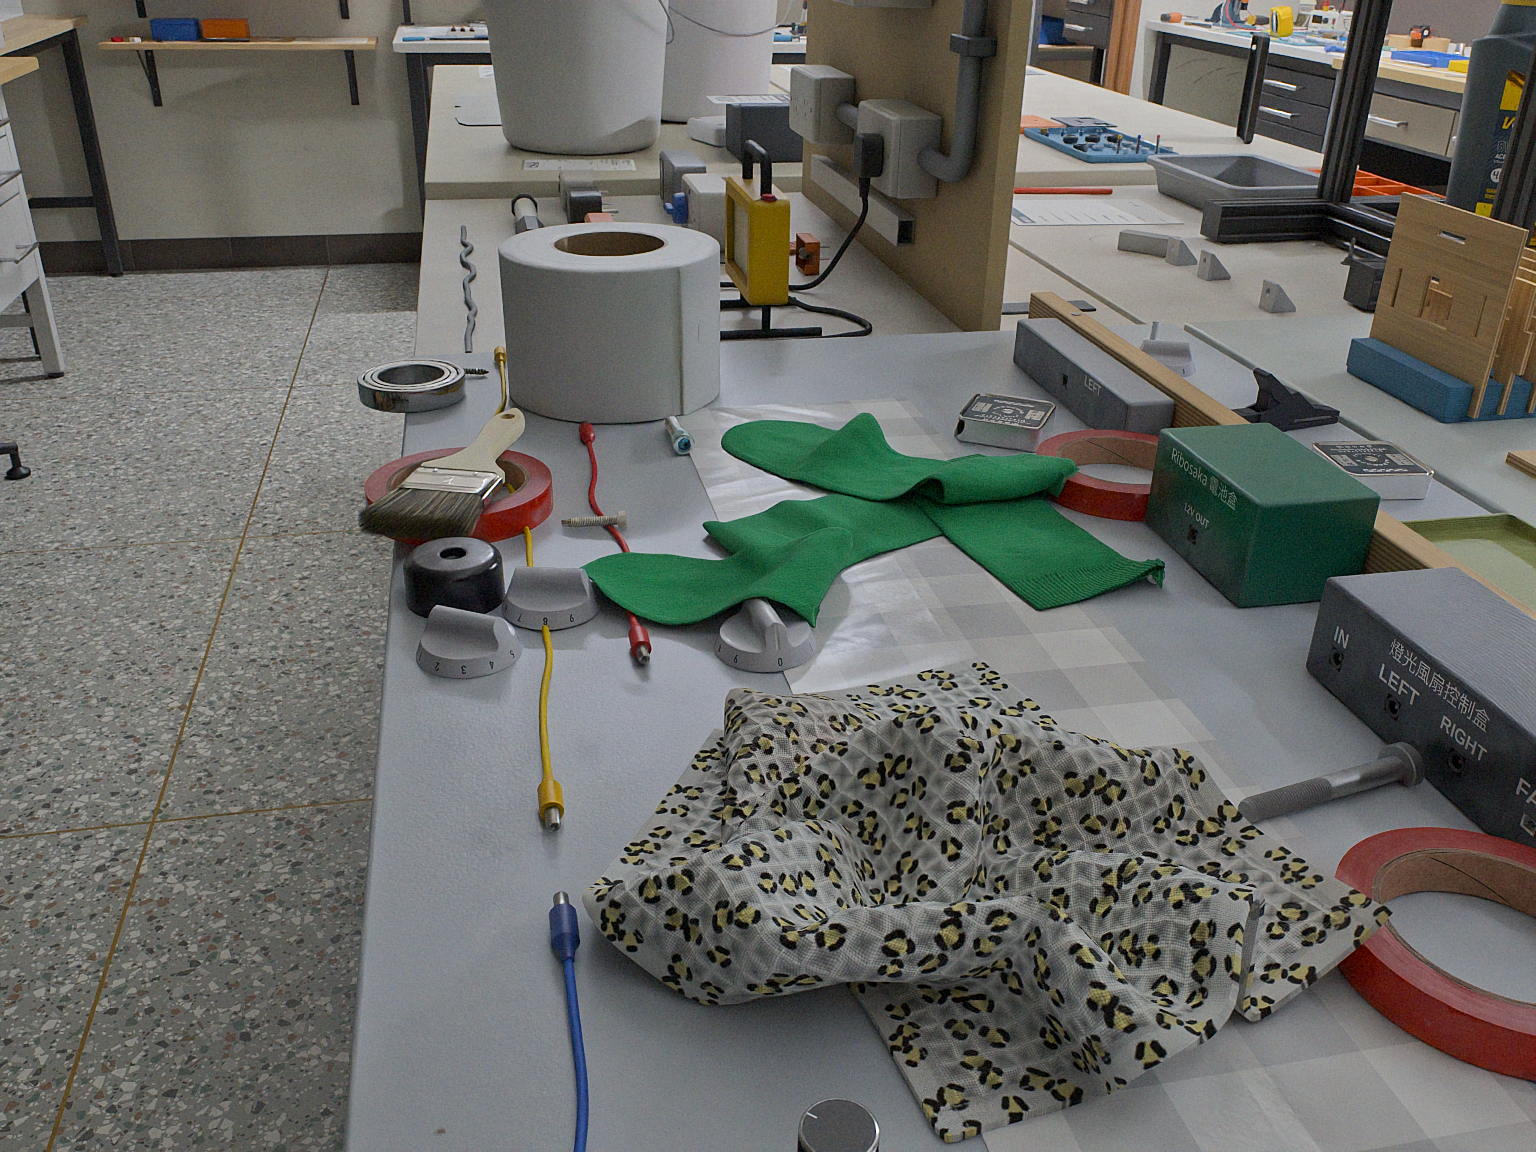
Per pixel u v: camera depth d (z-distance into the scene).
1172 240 1.443
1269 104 3.995
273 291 4.117
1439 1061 0.423
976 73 1.097
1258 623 0.682
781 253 1.135
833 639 0.656
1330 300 1.330
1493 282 0.922
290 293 4.101
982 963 0.418
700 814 0.525
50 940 1.571
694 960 0.430
